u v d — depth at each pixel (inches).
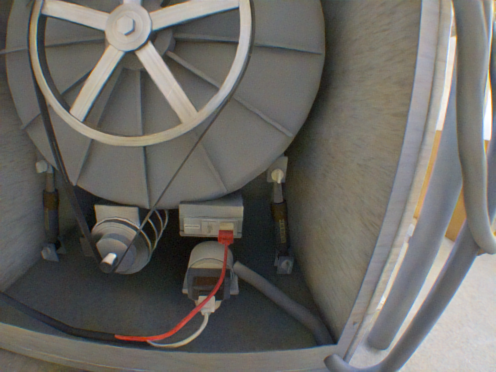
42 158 13.29
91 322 11.72
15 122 13.16
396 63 8.03
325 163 15.04
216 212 14.06
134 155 12.98
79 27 10.34
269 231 24.55
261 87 12.42
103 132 10.31
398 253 8.26
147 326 12.27
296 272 18.37
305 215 18.43
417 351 12.51
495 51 7.40
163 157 13.18
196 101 12.36
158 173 13.46
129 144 10.49
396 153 8.27
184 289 15.15
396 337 13.82
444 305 7.05
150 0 9.27
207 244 15.64
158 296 14.69
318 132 16.35
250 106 12.04
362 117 10.70
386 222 7.85
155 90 11.96
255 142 13.38
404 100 7.74
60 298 12.83
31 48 8.45
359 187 10.88
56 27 10.13
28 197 14.97
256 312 14.23
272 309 14.54
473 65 3.32
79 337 10.58
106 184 13.37
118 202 13.98
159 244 20.57
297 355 9.99
